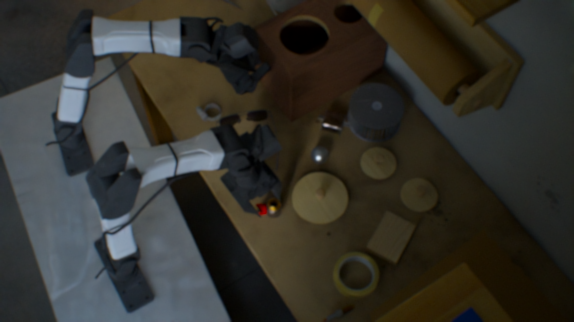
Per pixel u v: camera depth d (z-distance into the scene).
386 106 1.697
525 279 1.542
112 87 1.892
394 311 0.543
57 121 1.664
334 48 1.615
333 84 1.721
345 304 1.524
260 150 1.427
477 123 1.569
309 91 1.680
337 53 1.614
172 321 1.576
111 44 1.441
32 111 1.858
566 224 1.458
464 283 0.553
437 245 1.587
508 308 1.511
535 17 1.229
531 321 1.498
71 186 1.747
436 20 1.472
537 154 1.426
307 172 1.683
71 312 1.590
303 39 1.787
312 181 1.657
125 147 1.281
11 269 2.377
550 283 1.539
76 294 1.611
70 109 1.637
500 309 0.542
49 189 1.744
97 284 1.622
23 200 1.731
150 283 1.621
